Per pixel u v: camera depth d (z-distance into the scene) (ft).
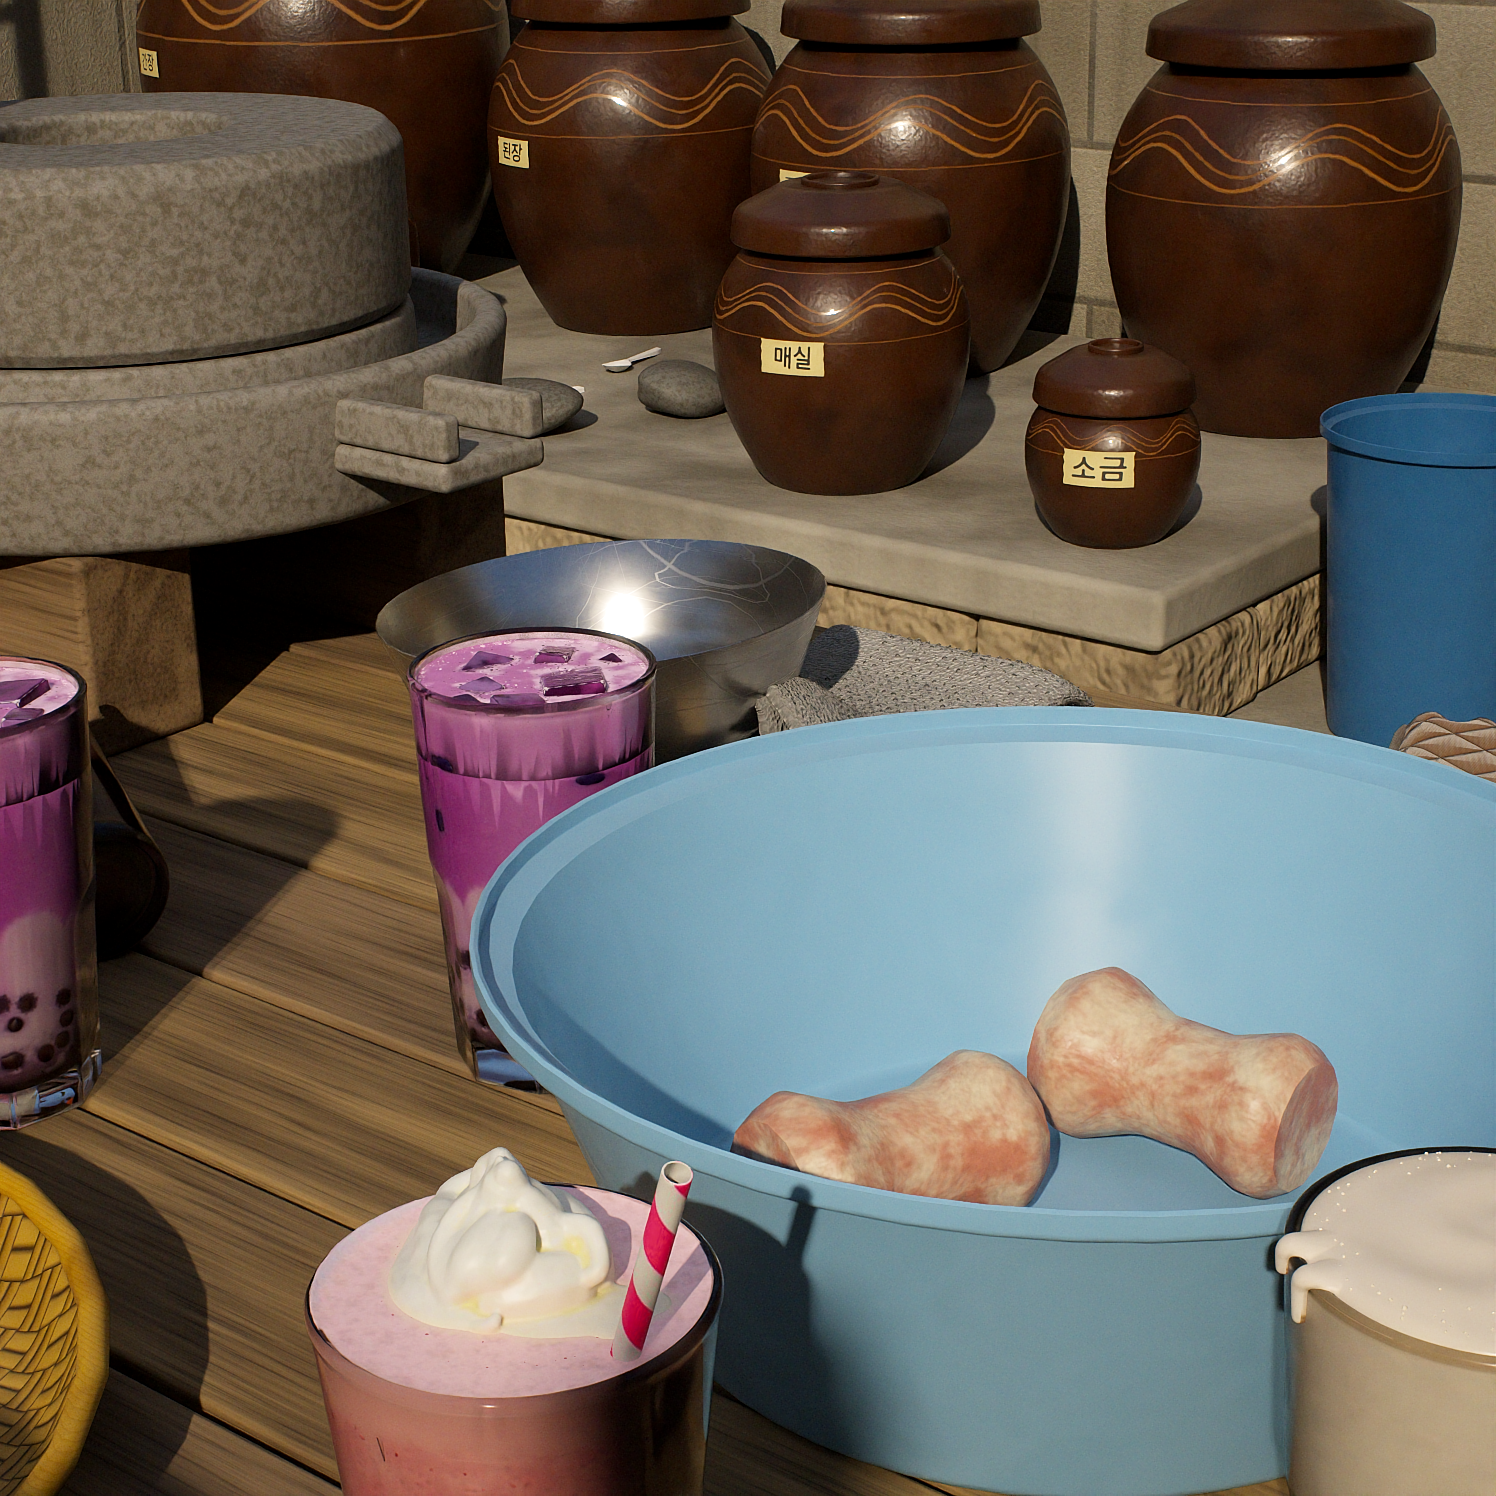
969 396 10.613
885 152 10.285
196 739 4.376
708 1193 2.352
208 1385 2.661
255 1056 3.322
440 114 12.111
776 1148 2.721
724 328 9.145
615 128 11.214
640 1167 2.421
